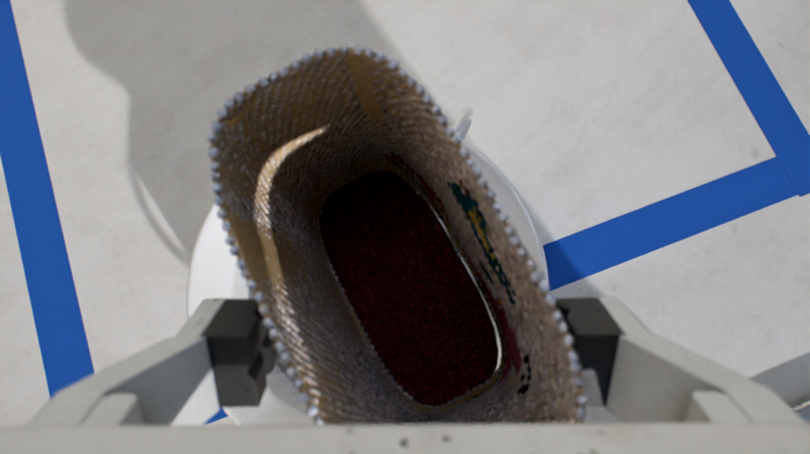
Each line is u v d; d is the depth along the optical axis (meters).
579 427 0.060
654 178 0.398
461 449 0.056
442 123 0.098
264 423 0.238
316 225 0.196
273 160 0.132
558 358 0.099
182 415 0.090
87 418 0.070
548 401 0.107
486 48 0.424
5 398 0.362
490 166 0.262
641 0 0.433
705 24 0.428
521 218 0.257
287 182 0.151
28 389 0.364
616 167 0.400
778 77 0.417
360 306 0.190
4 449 0.056
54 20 0.430
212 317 0.098
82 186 0.398
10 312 0.376
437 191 0.159
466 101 0.413
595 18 0.430
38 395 0.363
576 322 0.097
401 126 0.134
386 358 0.186
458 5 0.433
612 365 0.095
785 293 0.378
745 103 0.412
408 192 0.198
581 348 0.094
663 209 0.392
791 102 0.412
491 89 0.415
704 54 0.422
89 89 0.416
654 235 0.388
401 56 0.422
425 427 0.060
